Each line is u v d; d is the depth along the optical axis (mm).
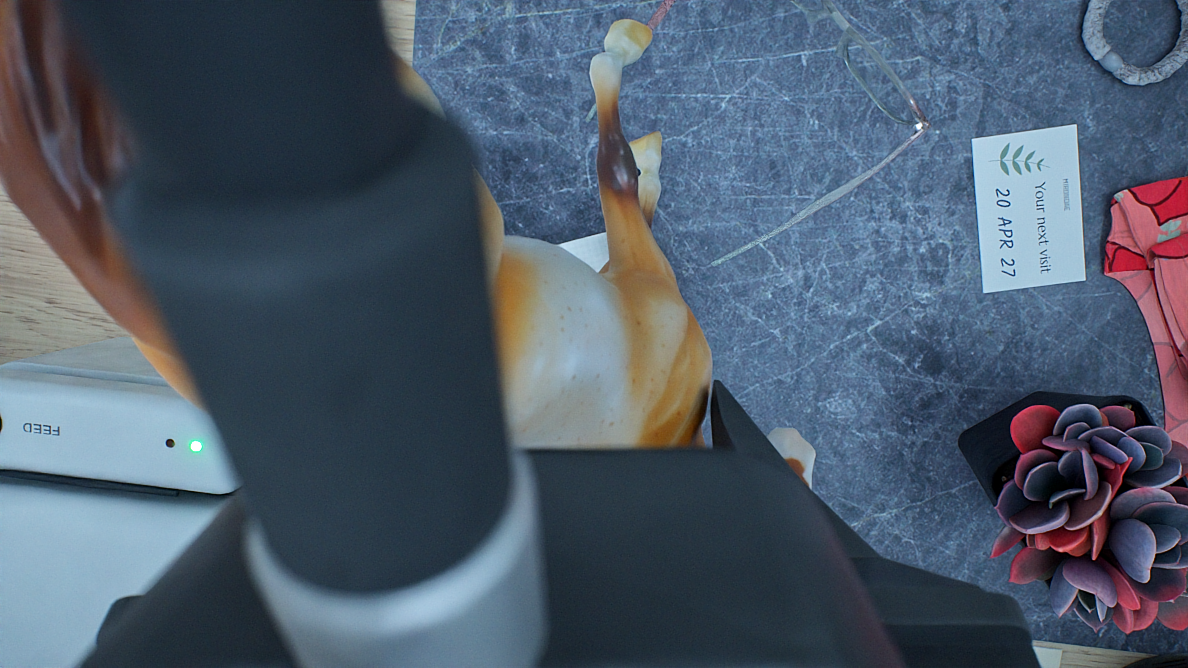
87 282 103
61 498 376
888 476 478
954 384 468
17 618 381
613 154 202
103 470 376
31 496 376
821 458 479
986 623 118
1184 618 386
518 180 468
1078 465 374
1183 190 437
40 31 93
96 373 400
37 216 98
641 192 256
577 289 154
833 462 479
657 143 260
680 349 189
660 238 468
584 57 457
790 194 460
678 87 456
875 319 466
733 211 463
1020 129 447
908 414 473
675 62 454
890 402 472
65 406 373
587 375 154
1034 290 459
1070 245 453
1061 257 454
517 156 467
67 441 375
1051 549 389
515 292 142
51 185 95
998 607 120
